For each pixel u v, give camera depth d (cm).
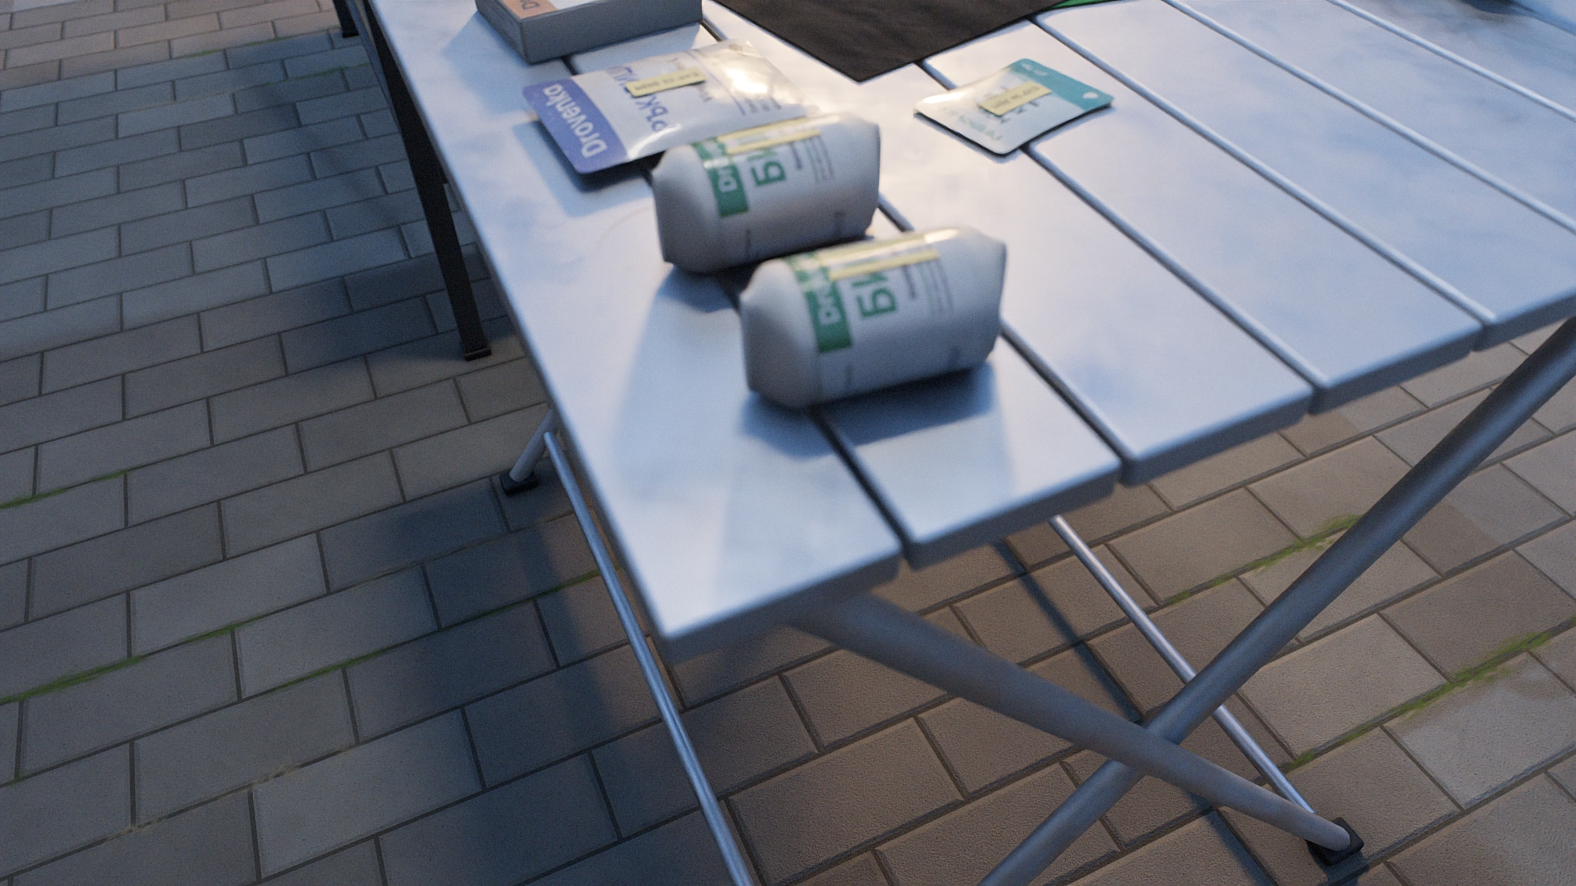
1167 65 50.2
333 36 217.9
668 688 107.3
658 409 33.8
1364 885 92.3
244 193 175.4
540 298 38.0
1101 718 50.6
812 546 29.7
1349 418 133.6
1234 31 52.7
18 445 133.8
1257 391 34.0
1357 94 47.9
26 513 125.6
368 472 129.5
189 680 108.9
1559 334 52.9
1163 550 119.0
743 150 36.4
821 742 102.8
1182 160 44.1
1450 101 47.3
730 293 38.9
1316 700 105.2
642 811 98.1
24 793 100.3
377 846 96.1
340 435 134.2
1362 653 109.0
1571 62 49.8
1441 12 53.9
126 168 181.7
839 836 96.1
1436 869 93.2
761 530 30.1
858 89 48.9
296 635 112.6
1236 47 51.4
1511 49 50.8
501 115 47.7
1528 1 54.6
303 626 113.4
